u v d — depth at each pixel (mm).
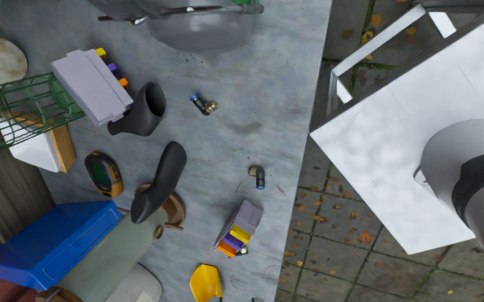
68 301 274
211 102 318
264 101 302
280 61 274
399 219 522
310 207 1430
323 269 1653
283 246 418
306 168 1313
